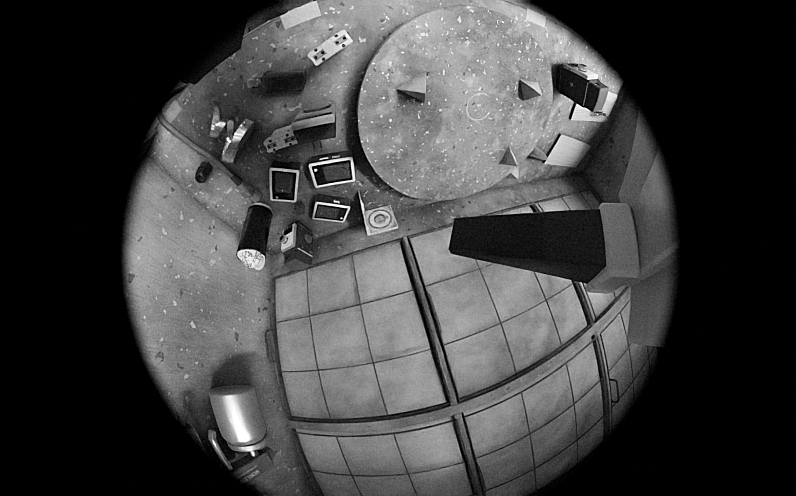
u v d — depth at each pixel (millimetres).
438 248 537
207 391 165
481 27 121
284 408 353
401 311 472
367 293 505
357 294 507
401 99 241
